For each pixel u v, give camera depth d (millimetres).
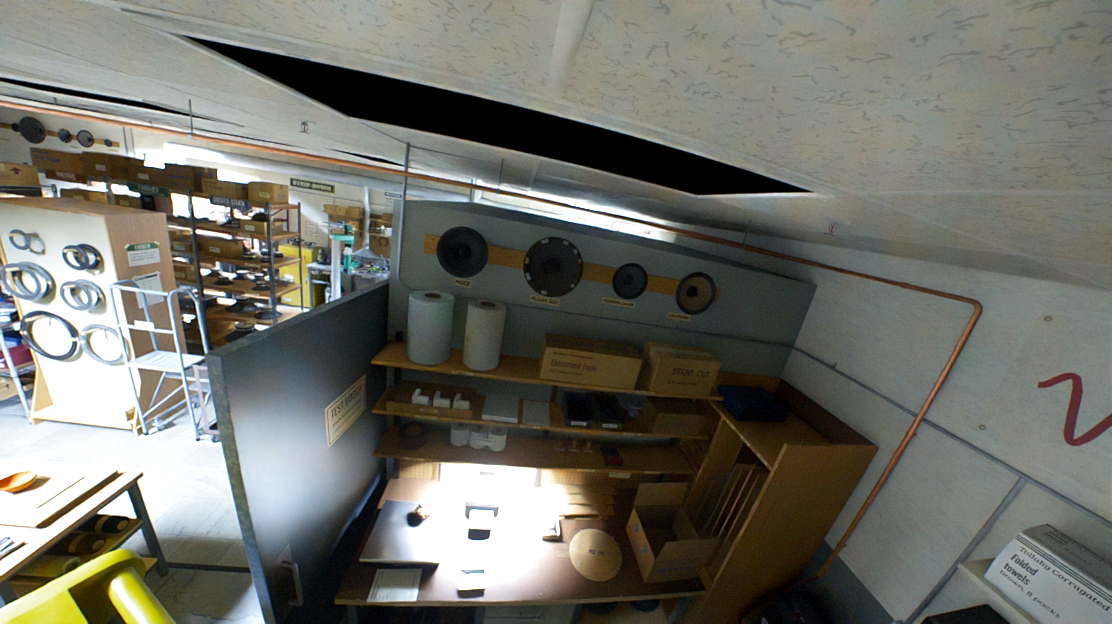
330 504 1379
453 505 1775
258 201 3638
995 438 1077
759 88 300
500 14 270
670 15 227
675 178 889
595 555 1651
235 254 3732
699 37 245
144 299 2419
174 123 2646
